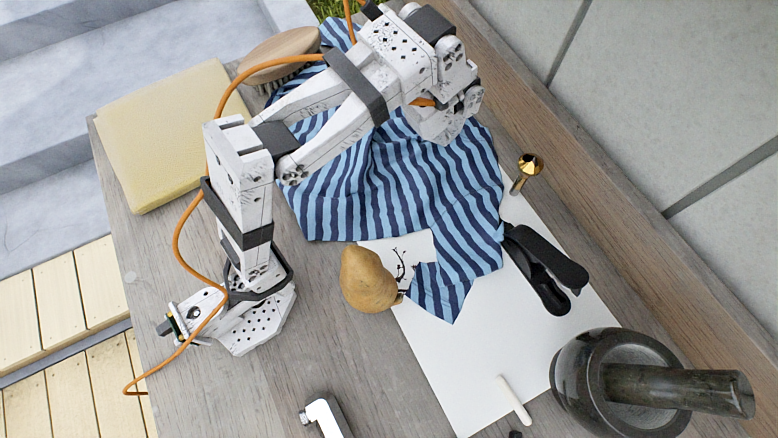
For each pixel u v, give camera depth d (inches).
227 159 8.96
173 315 14.24
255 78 20.97
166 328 14.29
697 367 15.60
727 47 11.10
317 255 18.32
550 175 18.94
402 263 16.66
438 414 15.40
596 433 12.77
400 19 10.12
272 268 13.54
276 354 16.56
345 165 19.61
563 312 16.60
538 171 16.45
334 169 19.55
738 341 13.31
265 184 9.44
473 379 15.79
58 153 55.58
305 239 18.67
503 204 18.95
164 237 18.98
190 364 16.51
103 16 62.52
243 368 16.37
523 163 16.51
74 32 62.54
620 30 13.87
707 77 11.93
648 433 11.87
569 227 18.44
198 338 14.58
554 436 14.95
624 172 16.55
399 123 20.09
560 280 14.62
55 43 62.50
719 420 14.97
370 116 10.12
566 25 15.94
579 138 16.28
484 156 19.87
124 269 18.38
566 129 16.52
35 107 57.12
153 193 19.19
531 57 18.68
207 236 18.92
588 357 12.74
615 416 12.05
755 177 11.93
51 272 52.25
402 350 16.44
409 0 24.35
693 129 13.03
